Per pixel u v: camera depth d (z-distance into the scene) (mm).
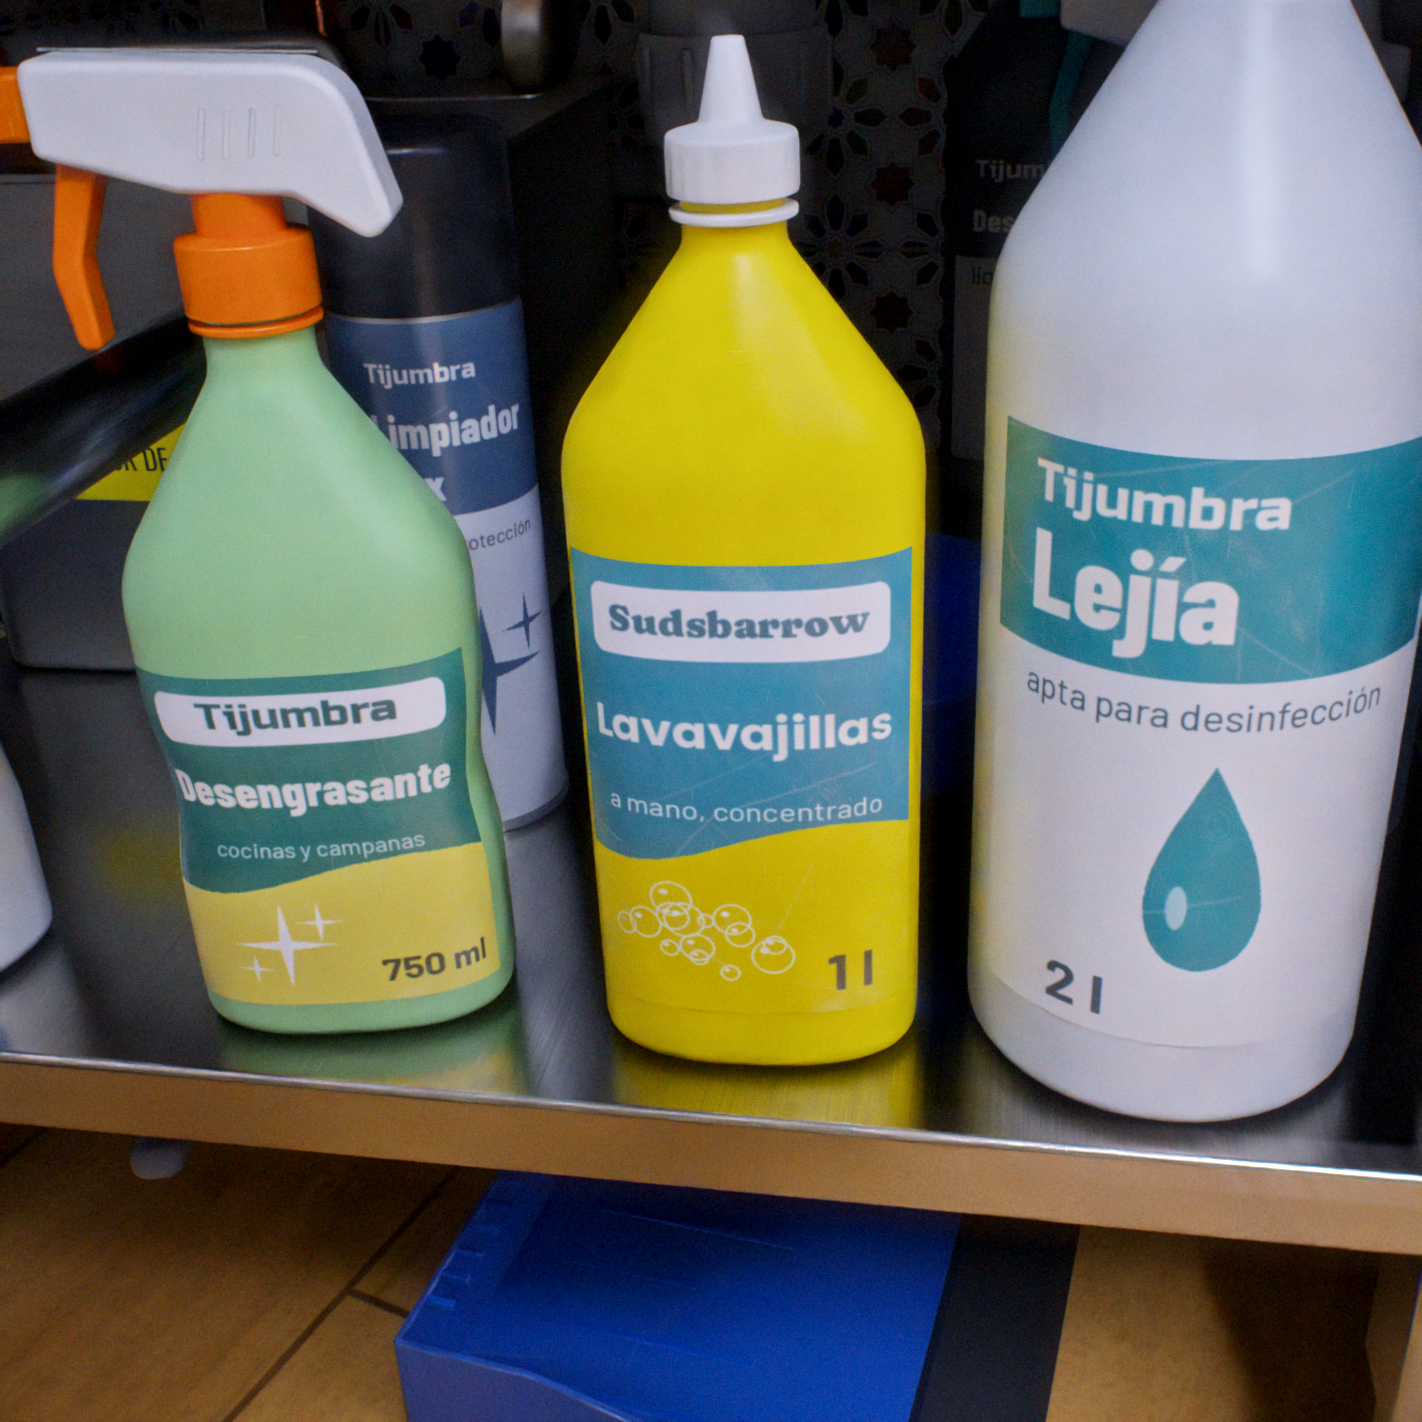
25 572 713
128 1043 499
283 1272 670
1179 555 372
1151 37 365
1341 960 433
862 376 396
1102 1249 663
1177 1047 432
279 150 397
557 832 598
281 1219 696
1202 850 404
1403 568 384
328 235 510
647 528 404
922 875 563
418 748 457
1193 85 354
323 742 451
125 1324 649
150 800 631
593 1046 489
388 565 434
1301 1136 443
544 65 735
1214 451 360
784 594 407
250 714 446
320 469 427
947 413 865
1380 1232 438
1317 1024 439
